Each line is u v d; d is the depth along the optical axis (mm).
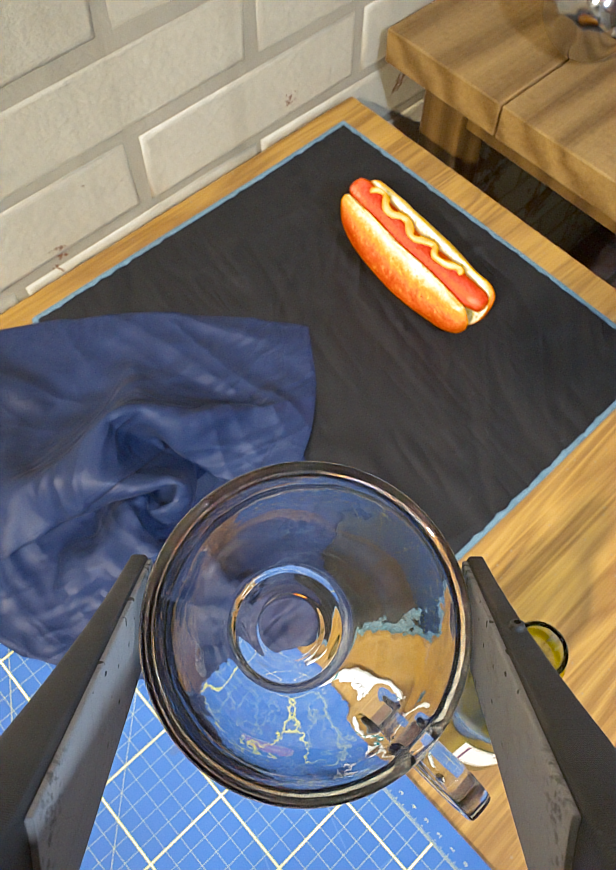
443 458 570
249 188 690
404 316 629
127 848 443
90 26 526
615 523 551
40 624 499
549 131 666
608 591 527
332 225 673
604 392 602
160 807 453
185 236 662
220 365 598
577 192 675
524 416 589
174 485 505
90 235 654
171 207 697
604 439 583
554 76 700
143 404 509
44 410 568
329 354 610
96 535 515
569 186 678
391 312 631
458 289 585
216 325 617
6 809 96
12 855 93
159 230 665
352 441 574
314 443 572
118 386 571
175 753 467
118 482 487
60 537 526
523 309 636
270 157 710
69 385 585
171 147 650
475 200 694
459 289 585
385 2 720
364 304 634
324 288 640
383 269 616
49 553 521
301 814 454
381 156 715
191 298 631
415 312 631
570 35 669
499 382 603
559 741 111
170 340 608
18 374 579
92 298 628
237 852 444
